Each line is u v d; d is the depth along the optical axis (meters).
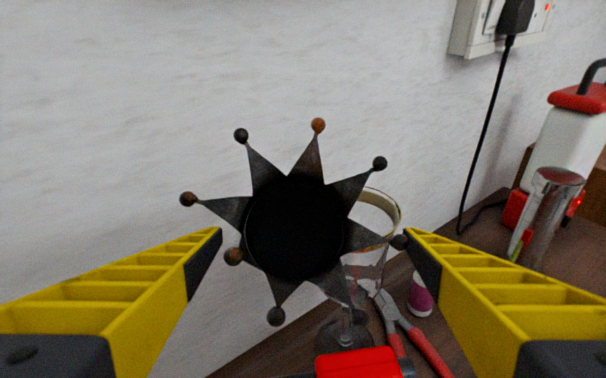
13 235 0.198
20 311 0.078
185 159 0.243
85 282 0.090
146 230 0.249
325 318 0.430
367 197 0.314
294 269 0.215
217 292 0.324
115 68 0.192
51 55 0.173
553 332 0.077
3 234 0.195
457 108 0.443
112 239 0.236
